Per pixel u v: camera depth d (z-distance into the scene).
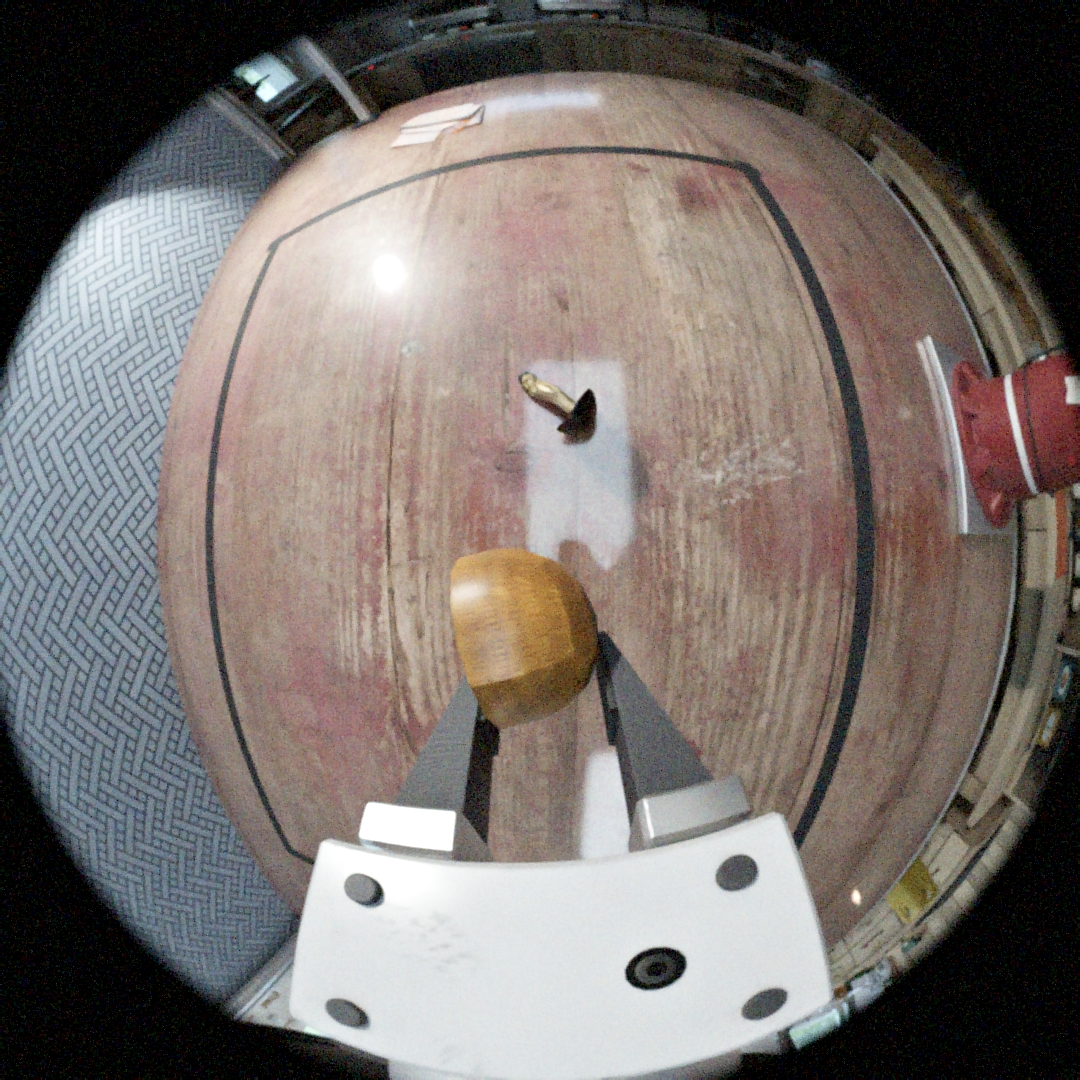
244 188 0.272
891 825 0.202
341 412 0.283
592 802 0.261
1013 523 0.153
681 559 0.248
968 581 0.193
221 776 0.347
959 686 0.192
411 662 0.279
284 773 0.314
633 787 0.069
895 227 0.169
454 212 0.265
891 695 0.216
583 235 0.249
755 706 0.241
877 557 0.221
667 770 0.068
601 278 0.249
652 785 0.065
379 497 0.279
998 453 0.128
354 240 0.283
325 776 0.302
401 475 0.275
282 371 0.296
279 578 0.298
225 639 0.318
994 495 0.156
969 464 0.172
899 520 0.215
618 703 0.089
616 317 0.248
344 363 0.283
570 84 0.232
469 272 0.264
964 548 0.195
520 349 0.260
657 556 0.250
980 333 0.344
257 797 0.331
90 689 0.162
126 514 0.280
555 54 0.627
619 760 0.091
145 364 0.261
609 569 0.255
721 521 0.243
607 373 0.251
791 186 0.204
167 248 0.187
